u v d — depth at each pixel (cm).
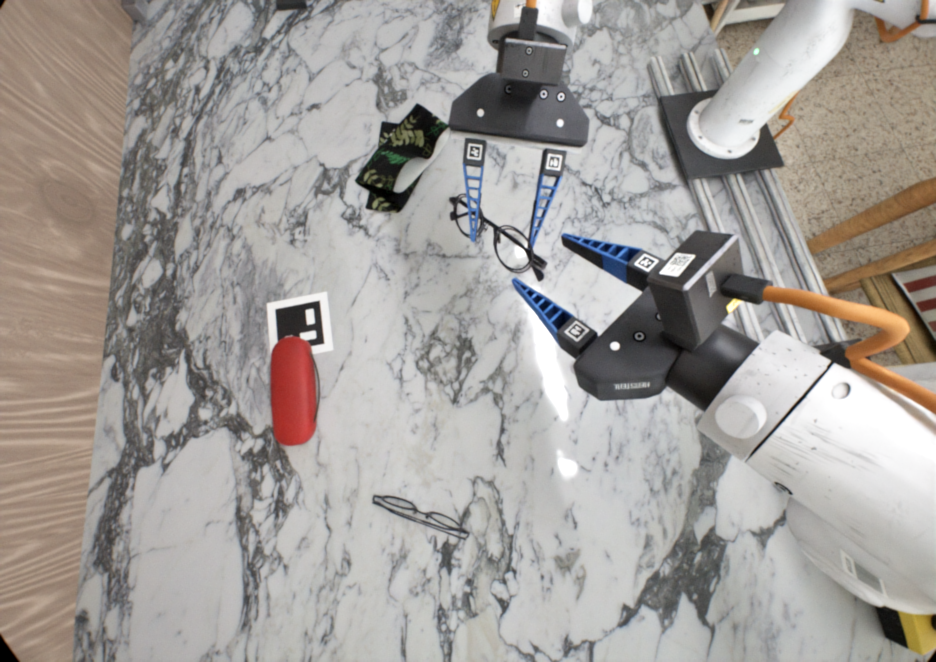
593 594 49.7
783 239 63.2
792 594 50.1
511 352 57.9
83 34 62.3
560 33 28.9
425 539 51.1
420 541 51.0
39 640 43.8
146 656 47.3
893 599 19.3
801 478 17.8
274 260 61.3
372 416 55.2
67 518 49.1
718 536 51.7
